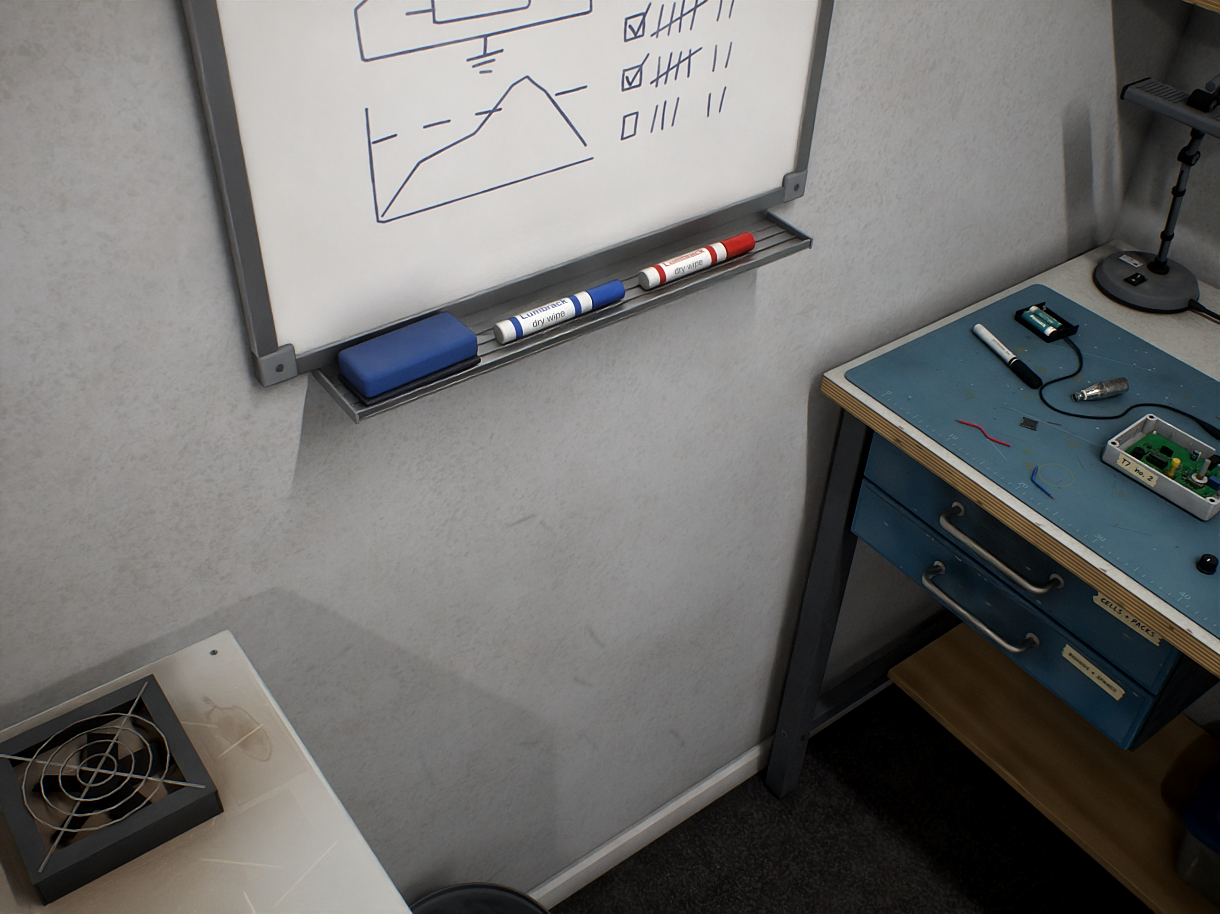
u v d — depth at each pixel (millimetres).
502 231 1009
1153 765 1821
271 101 817
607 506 1347
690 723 1792
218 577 1047
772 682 1891
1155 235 1683
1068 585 1271
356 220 913
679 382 1300
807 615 1705
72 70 739
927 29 1223
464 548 1233
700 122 1081
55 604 956
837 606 1687
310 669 1191
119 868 741
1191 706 1943
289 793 788
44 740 782
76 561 946
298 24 798
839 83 1186
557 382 1177
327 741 1273
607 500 1341
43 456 876
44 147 754
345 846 760
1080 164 1571
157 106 783
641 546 1437
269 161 841
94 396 874
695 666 1698
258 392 962
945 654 1976
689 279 1115
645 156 1062
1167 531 1235
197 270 868
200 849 754
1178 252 1664
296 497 1051
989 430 1354
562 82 960
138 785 787
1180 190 1502
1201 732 1873
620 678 1585
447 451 1136
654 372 1263
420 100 889
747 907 1839
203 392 930
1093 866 1916
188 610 1047
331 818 775
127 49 752
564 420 1217
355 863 751
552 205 1027
